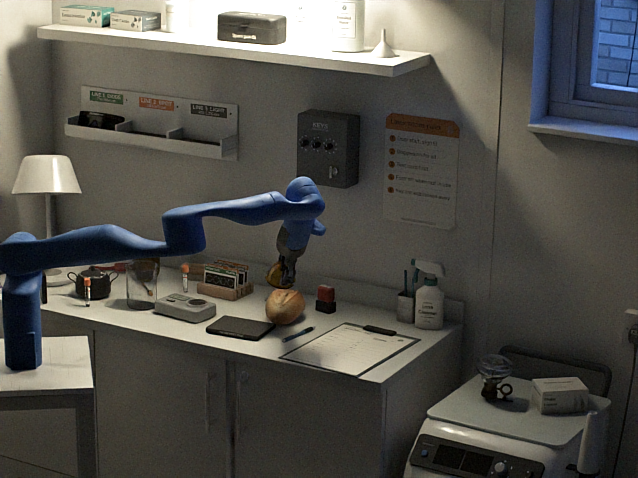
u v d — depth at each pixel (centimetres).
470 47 386.3
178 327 398.9
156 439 405.9
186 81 429.5
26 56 438.9
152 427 405.5
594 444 352.6
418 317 401.3
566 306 392.4
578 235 385.7
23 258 356.0
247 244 434.1
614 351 389.2
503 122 387.5
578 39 387.4
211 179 434.1
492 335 404.8
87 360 373.7
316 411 379.0
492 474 356.8
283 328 400.1
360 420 373.5
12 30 431.1
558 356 393.3
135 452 410.7
